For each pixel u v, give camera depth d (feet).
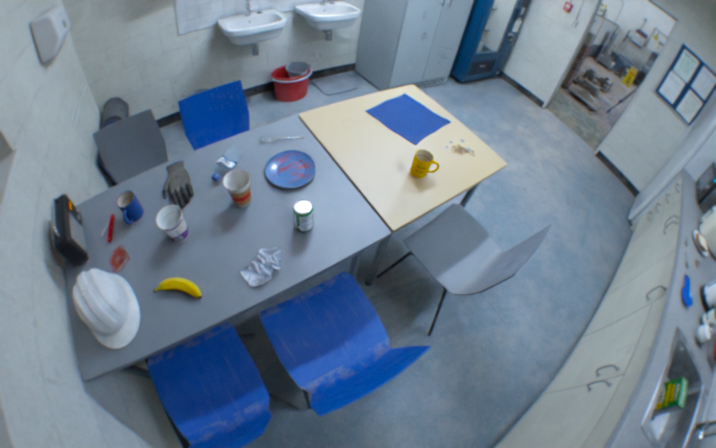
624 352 2.852
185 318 2.428
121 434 1.806
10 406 0.575
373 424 3.895
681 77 5.399
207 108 4.524
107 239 2.674
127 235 2.815
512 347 4.929
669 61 5.599
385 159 4.134
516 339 5.038
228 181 3.138
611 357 3.071
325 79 9.684
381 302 5.281
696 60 4.605
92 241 2.647
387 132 4.513
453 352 4.810
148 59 5.709
